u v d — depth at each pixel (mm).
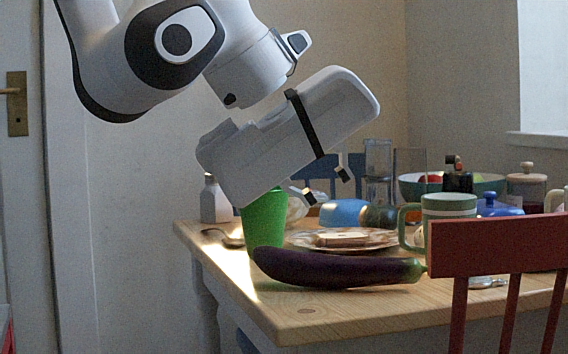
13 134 1742
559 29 1528
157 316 1885
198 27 720
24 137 1754
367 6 1980
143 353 1882
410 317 802
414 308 806
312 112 819
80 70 790
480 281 874
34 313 1794
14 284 1774
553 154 1411
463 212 938
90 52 774
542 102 1528
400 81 2026
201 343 1450
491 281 879
